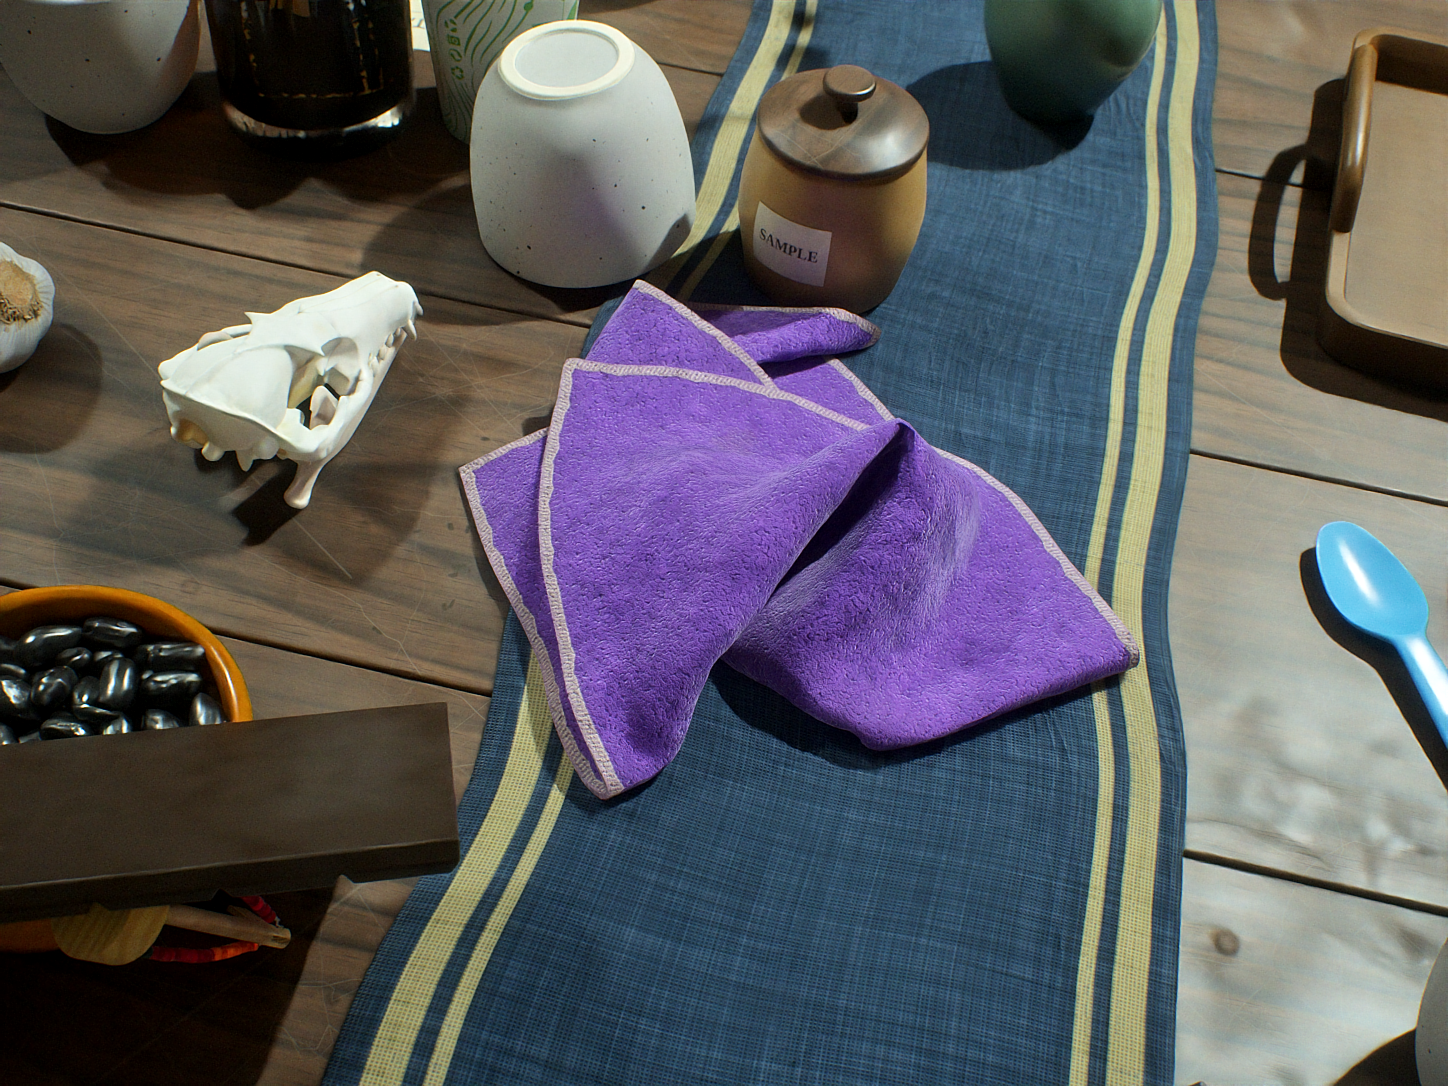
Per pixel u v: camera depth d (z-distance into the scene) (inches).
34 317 25.54
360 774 18.68
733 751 22.75
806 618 22.77
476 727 22.76
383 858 17.18
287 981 20.36
